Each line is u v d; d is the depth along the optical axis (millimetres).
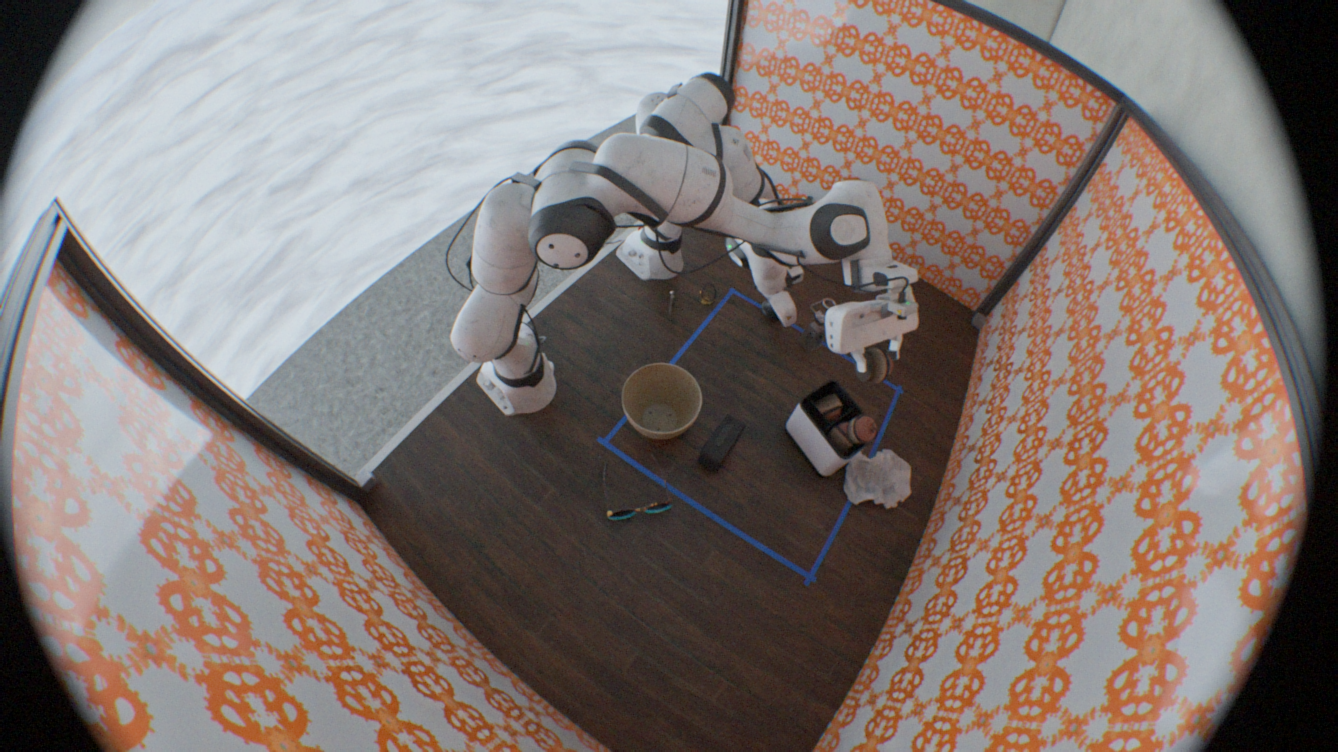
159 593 160
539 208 542
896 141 1139
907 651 637
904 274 599
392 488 941
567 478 984
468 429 1042
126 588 129
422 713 357
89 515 128
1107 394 470
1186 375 294
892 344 727
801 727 678
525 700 634
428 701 393
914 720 469
